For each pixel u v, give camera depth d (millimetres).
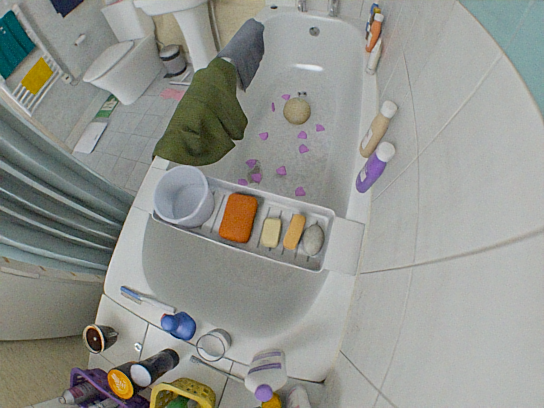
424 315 210
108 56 1140
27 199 276
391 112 449
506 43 103
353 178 611
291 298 715
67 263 434
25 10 418
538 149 87
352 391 291
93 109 1494
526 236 96
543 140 80
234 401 408
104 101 1586
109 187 542
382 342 282
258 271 904
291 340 465
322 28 1035
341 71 1174
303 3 945
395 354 232
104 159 1346
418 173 337
